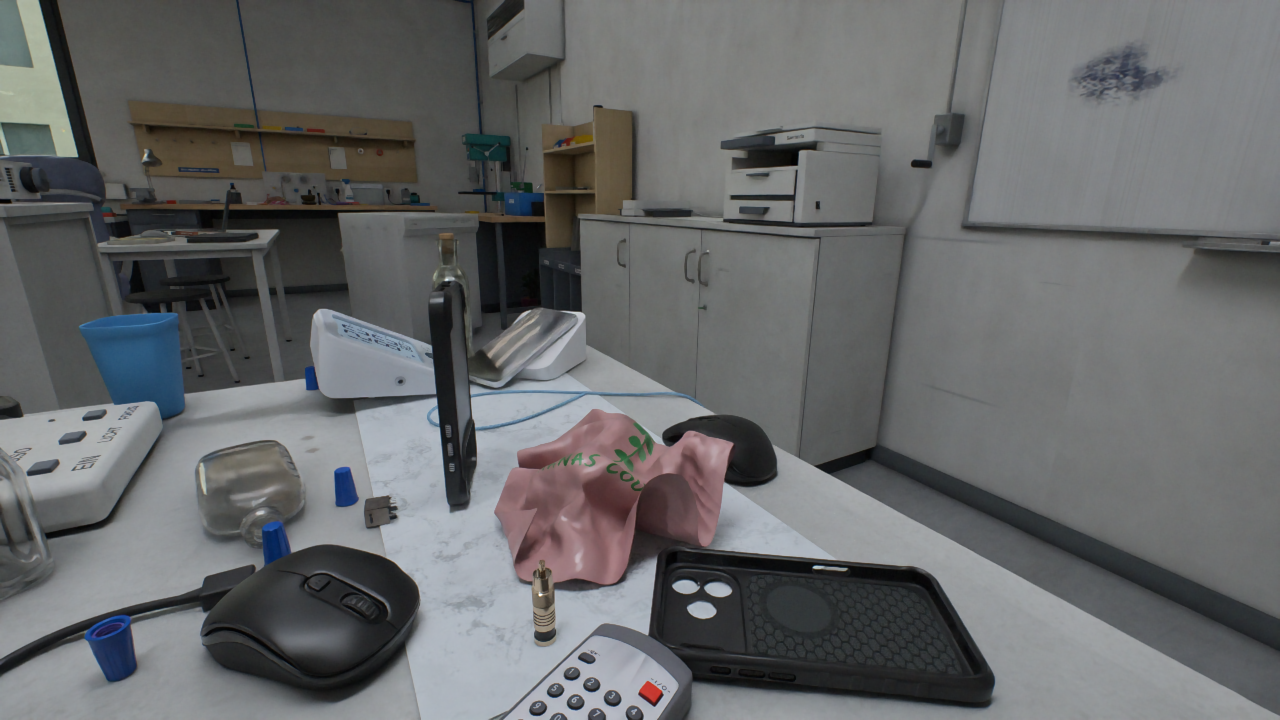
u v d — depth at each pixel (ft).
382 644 0.840
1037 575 4.939
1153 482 4.679
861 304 6.178
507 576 1.073
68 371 4.744
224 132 16.841
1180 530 4.566
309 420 1.817
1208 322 4.260
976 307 5.765
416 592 0.943
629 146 11.075
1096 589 4.769
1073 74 4.746
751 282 6.500
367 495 1.365
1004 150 5.290
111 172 15.836
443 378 1.195
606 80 11.938
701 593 1.013
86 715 0.780
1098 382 4.926
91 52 15.072
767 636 0.910
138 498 1.338
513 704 0.801
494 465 1.518
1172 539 4.618
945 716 0.795
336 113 18.208
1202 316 4.285
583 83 12.901
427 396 2.039
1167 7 4.189
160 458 1.542
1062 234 5.018
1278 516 4.070
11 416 1.665
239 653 0.830
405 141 18.906
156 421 1.623
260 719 0.777
